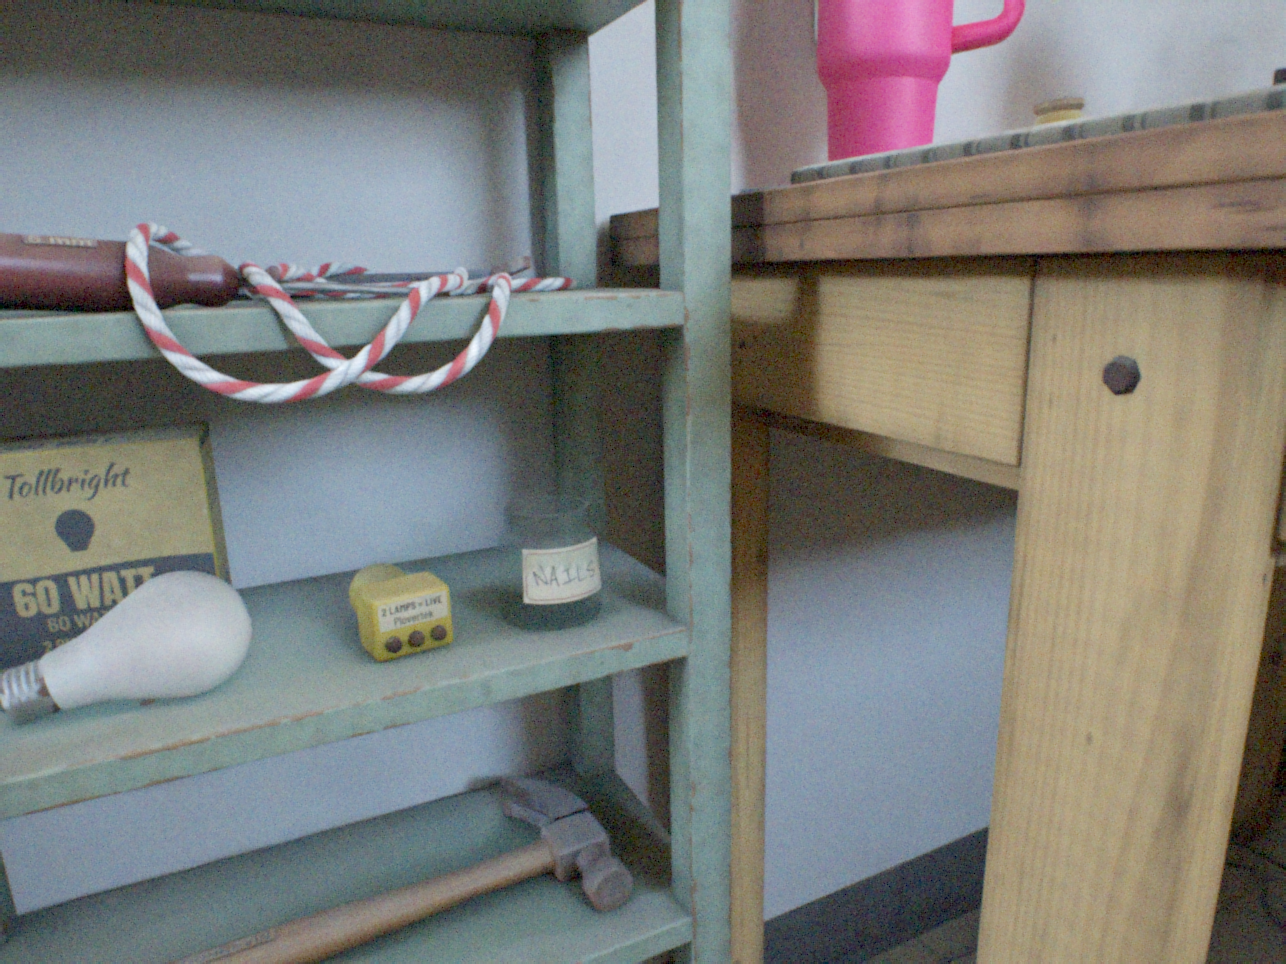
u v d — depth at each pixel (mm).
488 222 578
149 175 484
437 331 377
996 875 407
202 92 488
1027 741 380
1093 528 337
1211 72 884
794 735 802
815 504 756
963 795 936
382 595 433
